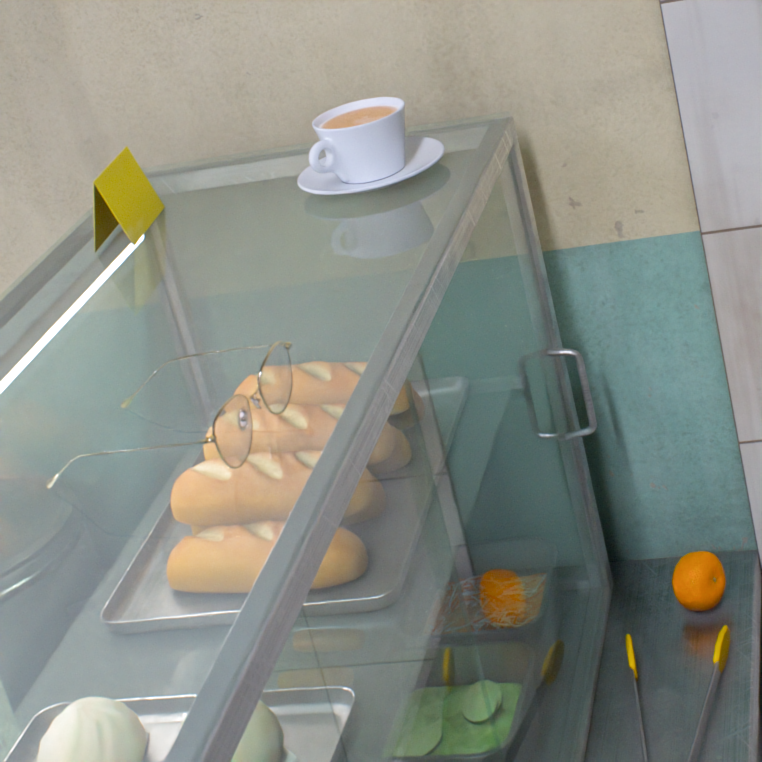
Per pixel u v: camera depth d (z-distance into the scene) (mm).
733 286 1734
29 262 1879
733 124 1667
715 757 1547
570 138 1713
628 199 1728
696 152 1685
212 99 1764
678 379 1797
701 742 1559
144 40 1752
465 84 1710
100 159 1814
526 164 1732
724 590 1765
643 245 1744
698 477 1839
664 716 1619
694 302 1759
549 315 1714
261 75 1744
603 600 1804
